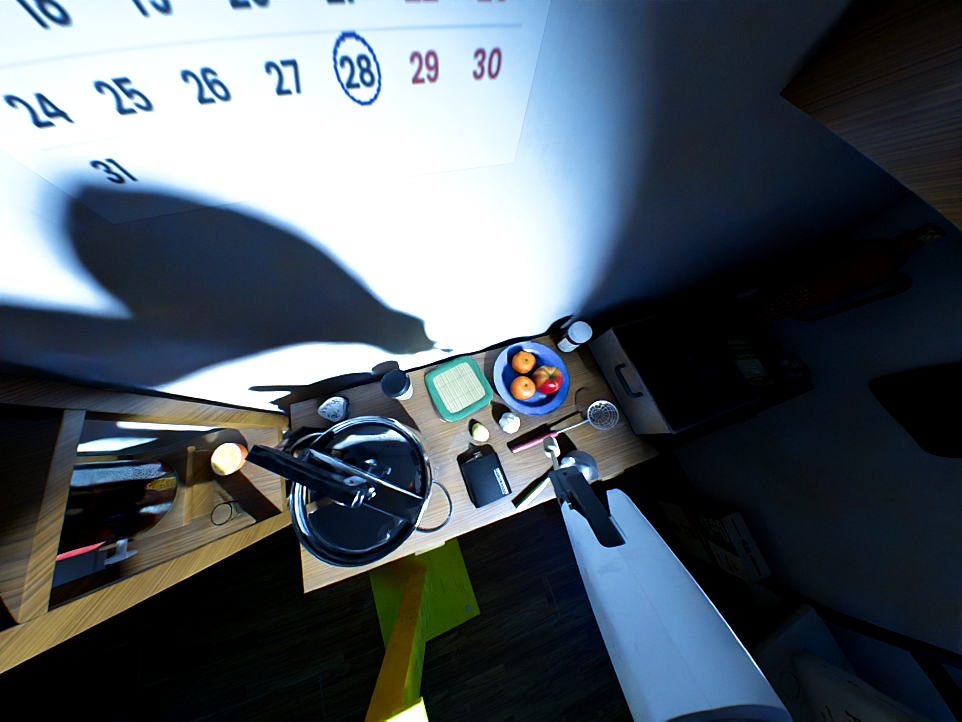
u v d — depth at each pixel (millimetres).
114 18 83
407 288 301
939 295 500
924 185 139
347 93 124
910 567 625
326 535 320
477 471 483
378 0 100
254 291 232
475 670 991
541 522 1209
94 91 96
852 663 785
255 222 174
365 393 551
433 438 524
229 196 150
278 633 994
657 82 165
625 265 423
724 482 1080
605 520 134
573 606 1091
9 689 858
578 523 136
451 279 311
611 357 563
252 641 978
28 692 861
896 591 659
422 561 1111
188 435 554
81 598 213
